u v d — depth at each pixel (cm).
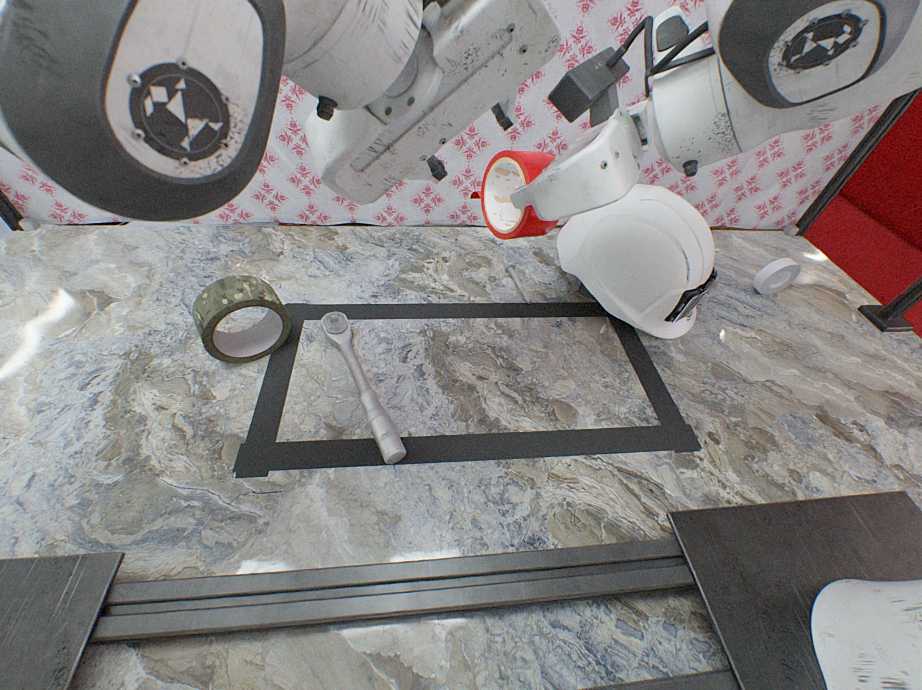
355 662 34.3
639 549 38.4
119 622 31.8
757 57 21.6
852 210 257.4
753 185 82.5
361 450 47.6
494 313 65.2
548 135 70.5
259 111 15.7
